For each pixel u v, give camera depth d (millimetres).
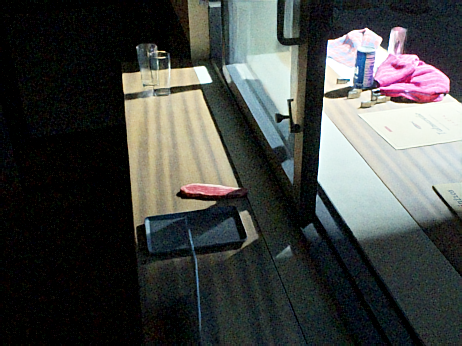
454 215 1080
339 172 1228
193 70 1806
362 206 1111
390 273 935
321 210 1079
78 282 2388
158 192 1165
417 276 928
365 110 1516
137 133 1408
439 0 6692
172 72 1792
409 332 806
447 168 1238
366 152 1307
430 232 1033
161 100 1592
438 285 908
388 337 785
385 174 1218
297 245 1004
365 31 1981
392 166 1249
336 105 1548
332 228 1028
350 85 1676
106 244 2616
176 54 2451
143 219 1080
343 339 811
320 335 818
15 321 2194
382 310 844
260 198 1140
